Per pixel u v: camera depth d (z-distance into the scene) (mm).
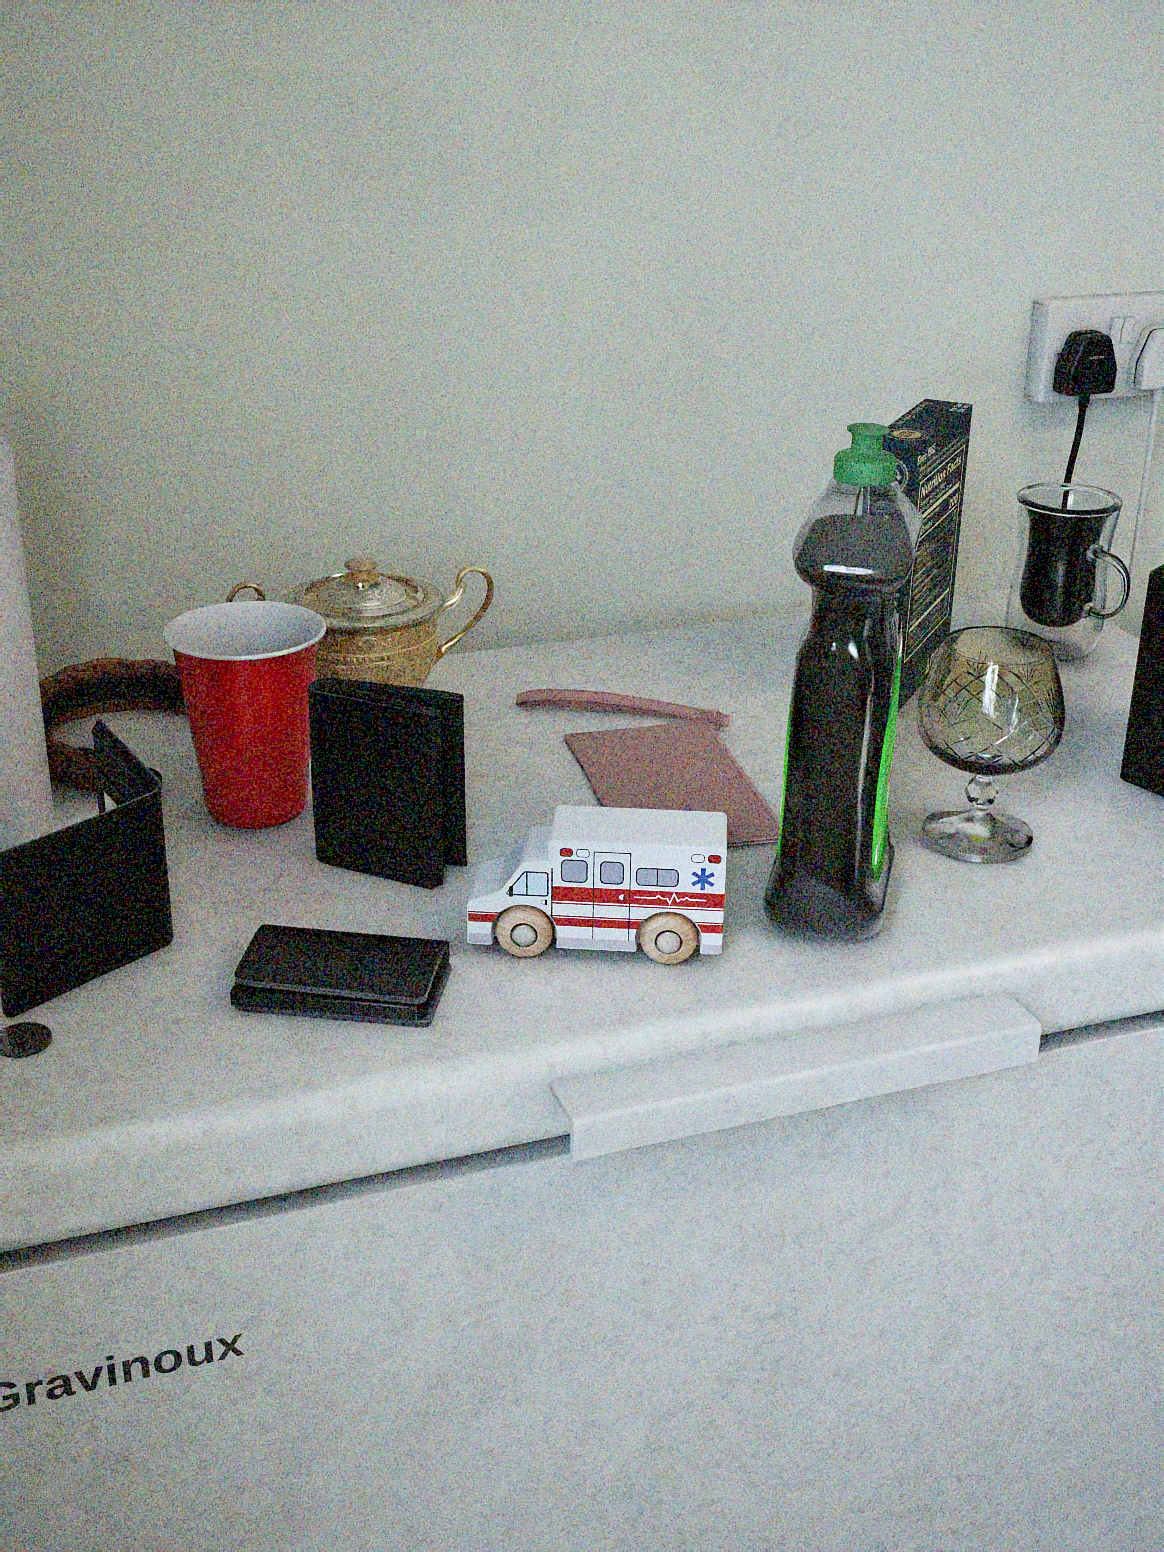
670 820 992
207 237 1332
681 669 1381
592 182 1413
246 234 1341
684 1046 946
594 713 1304
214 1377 930
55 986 956
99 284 1319
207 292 1347
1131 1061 1069
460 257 1401
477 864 1097
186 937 1016
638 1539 1084
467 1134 920
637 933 1000
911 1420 1126
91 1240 886
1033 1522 1207
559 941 994
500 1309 978
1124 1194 1112
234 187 1325
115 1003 955
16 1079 892
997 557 1678
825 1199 1028
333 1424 969
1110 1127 1084
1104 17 1505
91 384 1345
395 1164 914
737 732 1277
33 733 1101
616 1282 999
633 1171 972
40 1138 851
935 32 1461
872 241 1513
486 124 1369
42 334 1319
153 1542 959
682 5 1384
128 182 1299
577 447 1495
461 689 1341
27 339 1317
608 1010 954
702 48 1402
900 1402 1116
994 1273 1100
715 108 1423
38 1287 874
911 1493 1153
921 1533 1172
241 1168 882
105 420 1358
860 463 941
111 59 1264
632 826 985
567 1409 1023
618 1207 978
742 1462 1089
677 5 1382
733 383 1520
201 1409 936
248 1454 958
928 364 1575
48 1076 895
